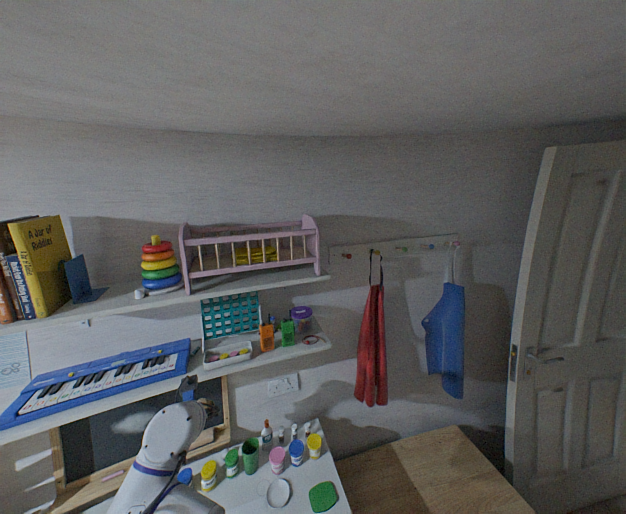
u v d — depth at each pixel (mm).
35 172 953
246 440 1276
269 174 1151
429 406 1738
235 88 513
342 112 729
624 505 1959
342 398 1534
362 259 1360
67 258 960
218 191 1108
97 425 1173
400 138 1293
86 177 986
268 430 1324
